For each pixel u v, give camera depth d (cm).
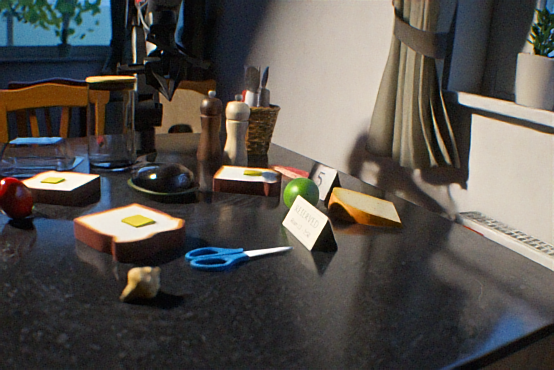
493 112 95.1
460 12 102.5
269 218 72.0
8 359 33.6
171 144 121.1
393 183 132.4
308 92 164.9
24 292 43.7
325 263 58.2
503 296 53.7
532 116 85.9
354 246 64.5
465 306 50.6
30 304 41.8
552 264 79.9
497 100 93.2
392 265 59.6
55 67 325.6
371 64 133.2
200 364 37.0
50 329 38.5
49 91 137.9
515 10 99.4
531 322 48.0
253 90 111.1
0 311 39.8
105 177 86.1
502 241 89.9
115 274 49.8
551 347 81.3
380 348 41.6
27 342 36.2
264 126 112.7
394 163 130.9
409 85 109.4
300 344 41.2
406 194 128.3
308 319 45.3
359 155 144.4
